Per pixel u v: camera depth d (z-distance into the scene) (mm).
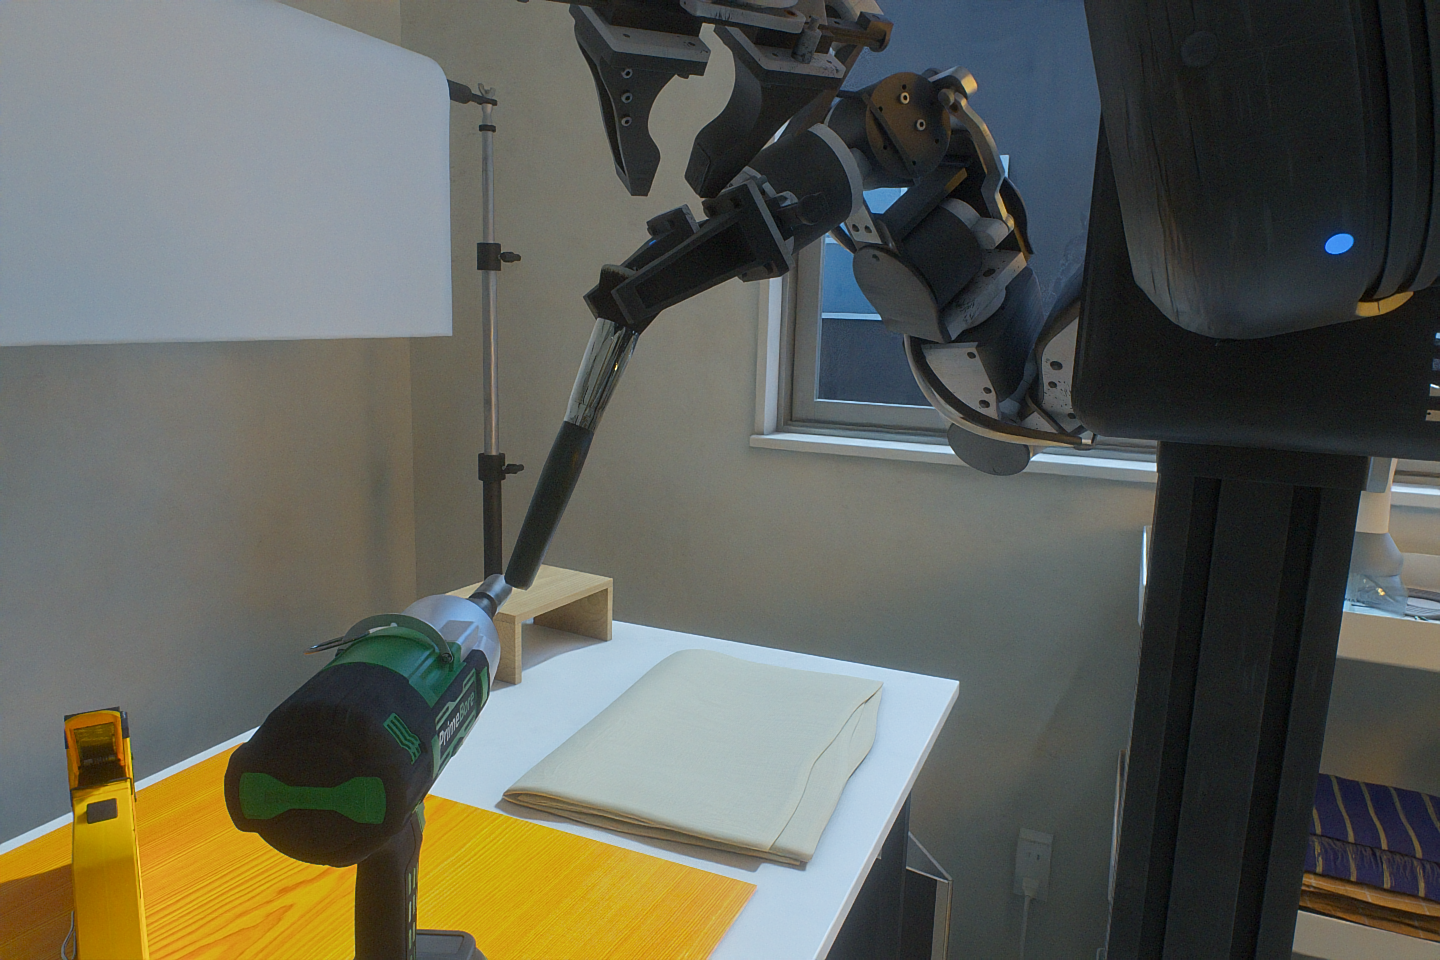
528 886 692
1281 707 345
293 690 1627
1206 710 346
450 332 1319
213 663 1477
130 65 878
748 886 700
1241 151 168
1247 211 174
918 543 1472
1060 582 1397
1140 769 358
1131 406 298
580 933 642
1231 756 345
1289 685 342
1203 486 344
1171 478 339
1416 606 1097
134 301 904
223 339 995
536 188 1643
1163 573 345
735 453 1571
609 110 419
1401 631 914
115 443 1301
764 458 1552
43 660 1241
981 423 599
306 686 410
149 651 1377
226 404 1453
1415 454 275
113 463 1301
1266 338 282
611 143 431
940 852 1535
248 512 1509
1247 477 328
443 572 1854
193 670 1446
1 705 1200
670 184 1545
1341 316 197
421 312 1262
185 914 649
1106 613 1378
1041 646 1422
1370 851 1031
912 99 530
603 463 1674
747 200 450
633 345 494
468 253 1719
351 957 612
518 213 1665
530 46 1607
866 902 1270
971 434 648
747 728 948
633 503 1662
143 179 900
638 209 1574
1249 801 345
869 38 438
